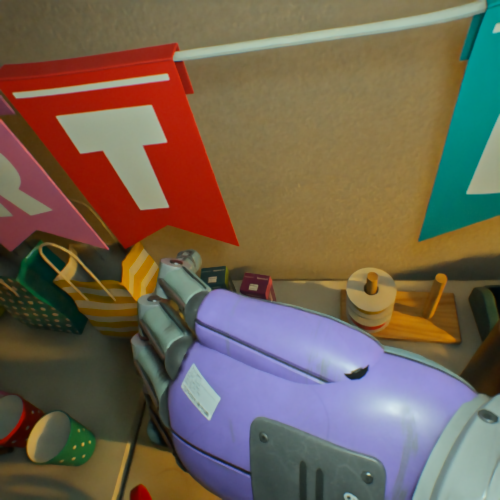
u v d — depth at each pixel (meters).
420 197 0.584
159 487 0.598
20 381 0.754
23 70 0.206
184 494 0.586
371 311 0.599
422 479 0.086
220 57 0.448
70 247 0.654
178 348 0.136
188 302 0.133
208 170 0.241
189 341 0.139
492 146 0.204
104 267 0.709
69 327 0.772
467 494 0.078
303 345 0.110
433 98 0.457
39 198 0.285
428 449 0.092
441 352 0.631
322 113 0.490
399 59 0.426
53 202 0.287
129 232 0.308
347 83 0.455
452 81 0.439
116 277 0.736
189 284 0.144
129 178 0.256
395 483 0.095
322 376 0.107
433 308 0.624
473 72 0.174
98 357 0.750
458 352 0.626
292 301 0.737
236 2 0.399
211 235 0.298
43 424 0.609
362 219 0.637
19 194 0.283
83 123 0.222
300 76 0.455
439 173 0.223
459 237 0.645
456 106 0.188
